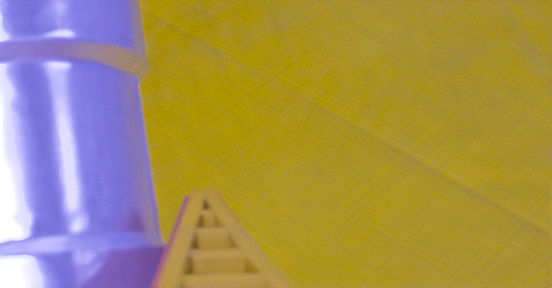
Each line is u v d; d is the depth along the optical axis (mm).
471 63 500
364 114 480
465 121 472
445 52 507
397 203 440
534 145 459
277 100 490
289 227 435
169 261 127
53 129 152
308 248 426
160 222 441
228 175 458
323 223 435
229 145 471
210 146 472
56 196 150
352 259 421
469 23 521
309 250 425
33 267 144
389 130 471
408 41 514
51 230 149
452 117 475
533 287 405
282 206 443
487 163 453
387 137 468
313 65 506
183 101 494
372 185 448
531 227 426
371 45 514
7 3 152
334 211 439
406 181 449
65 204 150
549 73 491
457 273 412
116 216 155
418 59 504
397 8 533
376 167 456
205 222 152
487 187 443
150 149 473
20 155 150
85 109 156
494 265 414
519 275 409
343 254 423
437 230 428
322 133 473
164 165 465
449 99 483
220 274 122
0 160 149
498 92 484
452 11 529
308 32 524
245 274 122
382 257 420
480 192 441
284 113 484
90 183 153
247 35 526
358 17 530
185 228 143
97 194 154
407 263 417
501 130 467
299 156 463
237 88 498
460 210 435
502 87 486
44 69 154
